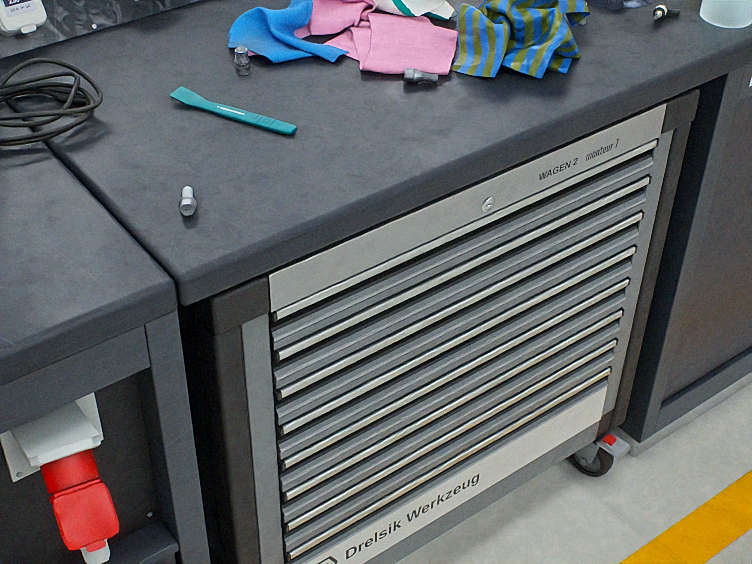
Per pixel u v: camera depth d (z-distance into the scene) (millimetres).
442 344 1748
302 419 1621
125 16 1806
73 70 1579
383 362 1675
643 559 2215
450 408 1855
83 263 1319
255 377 1520
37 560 1503
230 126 1563
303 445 1663
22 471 1391
